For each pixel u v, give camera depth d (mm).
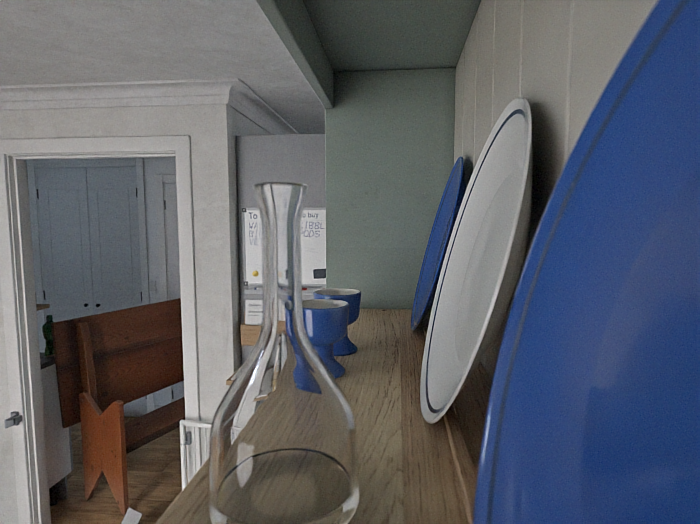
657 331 107
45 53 1672
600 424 120
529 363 156
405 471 243
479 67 463
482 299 292
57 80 1990
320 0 461
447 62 641
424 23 515
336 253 702
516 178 289
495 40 387
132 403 3937
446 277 408
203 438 2220
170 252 3772
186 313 2148
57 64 1789
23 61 1755
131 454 3329
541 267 163
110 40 1554
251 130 2407
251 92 2135
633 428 106
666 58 117
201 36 1522
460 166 542
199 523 201
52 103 2116
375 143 681
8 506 2364
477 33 476
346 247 700
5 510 2368
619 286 128
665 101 117
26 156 2205
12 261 2219
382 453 262
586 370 133
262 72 1888
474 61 494
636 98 127
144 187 3735
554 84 239
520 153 276
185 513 208
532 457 140
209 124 2071
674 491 88
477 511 153
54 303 3921
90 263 3854
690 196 108
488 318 208
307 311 375
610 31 176
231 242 2130
